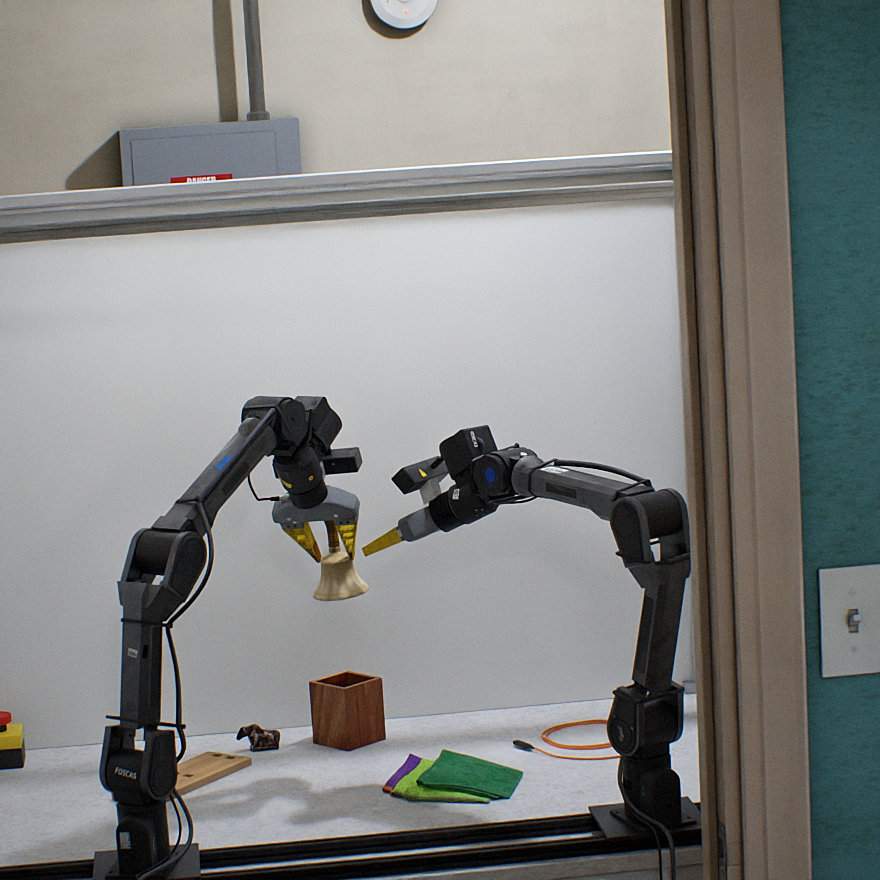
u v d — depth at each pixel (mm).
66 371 3613
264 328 3638
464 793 3302
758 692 2408
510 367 3690
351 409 3671
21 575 3651
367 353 3662
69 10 4217
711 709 2456
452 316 3668
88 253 3591
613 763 3431
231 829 3234
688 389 2410
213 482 3068
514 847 3023
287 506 3301
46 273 3588
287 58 4271
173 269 3609
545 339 3690
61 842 3217
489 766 3384
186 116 4267
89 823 3296
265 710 3725
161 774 2982
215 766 3499
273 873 2988
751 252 2340
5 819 3335
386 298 3653
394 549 3711
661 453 3737
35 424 3620
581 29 4321
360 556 3706
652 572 2975
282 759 3558
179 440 3648
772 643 2400
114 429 3634
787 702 2408
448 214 3644
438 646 3741
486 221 3653
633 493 3011
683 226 2380
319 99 4288
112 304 3607
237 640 3704
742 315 2350
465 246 3655
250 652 3709
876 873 2464
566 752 3502
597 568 3752
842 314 2372
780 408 2362
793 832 2430
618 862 3025
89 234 2835
